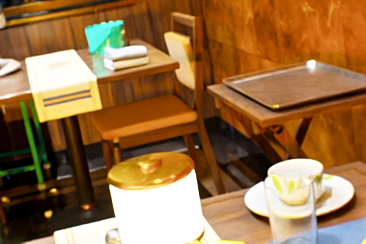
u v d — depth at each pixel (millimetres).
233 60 3542
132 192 583
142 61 2553
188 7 3895
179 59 2947
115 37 3032
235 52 3475
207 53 3989
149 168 603
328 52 2375
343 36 2234
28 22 3695
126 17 3820
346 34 2209
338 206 979
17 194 3565
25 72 2873
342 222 966
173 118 2816
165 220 587
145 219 587
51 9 3678
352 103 1675
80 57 3048
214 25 3753
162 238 591
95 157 3969
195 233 609
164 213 585
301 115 1649
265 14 2915
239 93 1936
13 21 3671
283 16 2716
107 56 2605
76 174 2966
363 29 2089
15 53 3717
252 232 982
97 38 3023
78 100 2459
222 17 3565
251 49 3208
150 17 3854
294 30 2636
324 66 2041
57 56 3201
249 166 3406
